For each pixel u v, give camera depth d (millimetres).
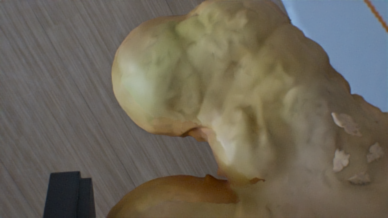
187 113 98
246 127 93
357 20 272
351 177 90
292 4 273
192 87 96
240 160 93
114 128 949
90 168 980
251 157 92
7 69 933
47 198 95
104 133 954
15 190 1014
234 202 96
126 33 889
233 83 95
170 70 95
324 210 92
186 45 96
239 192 97
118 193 991
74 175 101
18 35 910
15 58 925
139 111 100
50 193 96
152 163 963
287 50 95
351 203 91
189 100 96
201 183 100
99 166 977
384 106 285
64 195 95
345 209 91
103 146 963
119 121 943
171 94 95
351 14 271
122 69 99
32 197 1015
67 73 924
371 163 90
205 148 943
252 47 94
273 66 94
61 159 981
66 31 899
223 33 94
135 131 946
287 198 94
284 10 849
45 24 899
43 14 893
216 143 96
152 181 104
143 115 100
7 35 912
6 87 945
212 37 94
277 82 94
